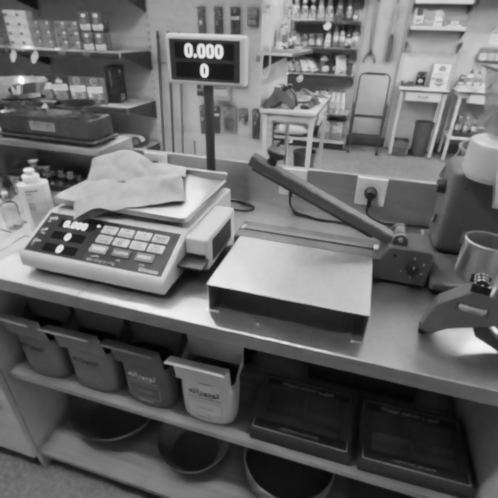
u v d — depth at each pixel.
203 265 0.787
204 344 0.950
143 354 0.846
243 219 1.097
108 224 0.845
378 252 0.830
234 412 0.957
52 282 0.804
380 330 0.702
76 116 1.114
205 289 0.797
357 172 4.231
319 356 0.658
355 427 0.977
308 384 1.034
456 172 0.805
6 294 1.050
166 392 0.974
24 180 0.924
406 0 4.379
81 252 0.805
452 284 0.781
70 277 0.822
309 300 0.669
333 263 0.779
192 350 0.974
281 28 2.585
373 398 1.056
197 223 0.859
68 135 1.116
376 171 4.279
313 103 2.637
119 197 0.871
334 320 0.723
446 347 0.668
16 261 0.871
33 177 0.926
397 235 0.786
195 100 3.041
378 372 0.638
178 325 0.722
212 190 0.946
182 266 0.784
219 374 0.801
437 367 0.627
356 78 4.908
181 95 2.968
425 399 1.058
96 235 0.829
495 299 0.604
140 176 0.993
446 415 1.015
